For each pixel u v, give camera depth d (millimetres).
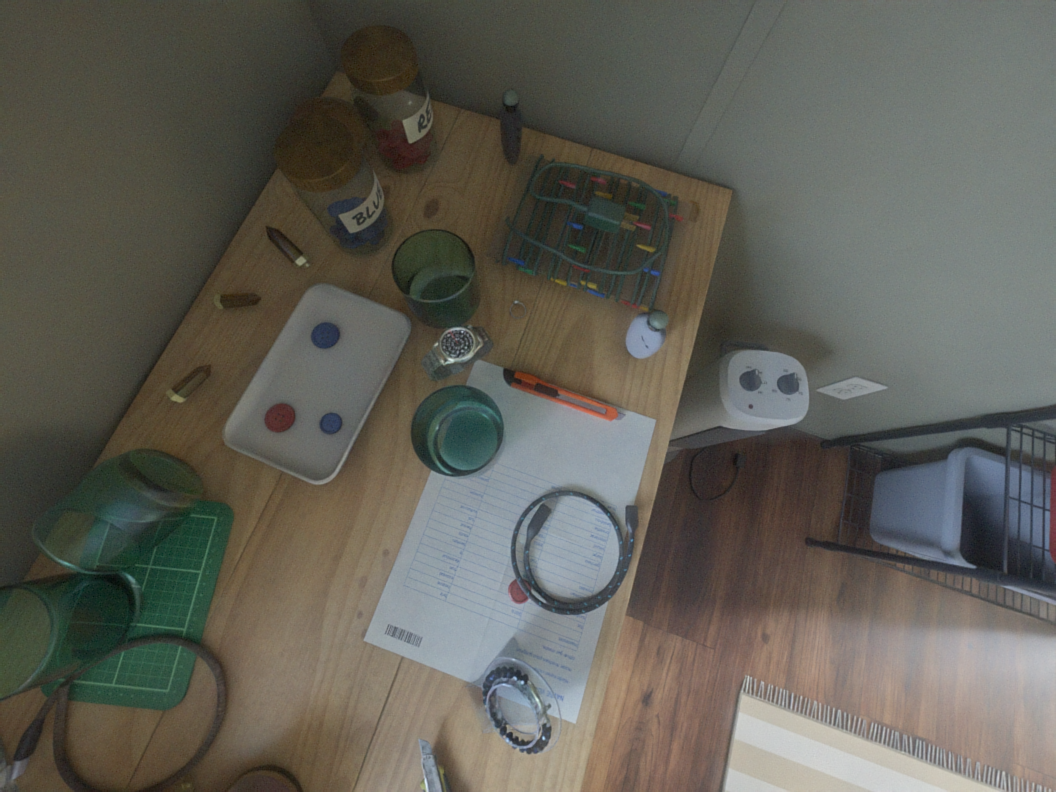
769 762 981
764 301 693
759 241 571
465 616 369
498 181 490
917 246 494
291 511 388
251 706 347
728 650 1046
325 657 358
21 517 359
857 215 482
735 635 1055
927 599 1089
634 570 383
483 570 379
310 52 491
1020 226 430
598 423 417
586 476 403
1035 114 340
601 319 447
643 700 1013
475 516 391
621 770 975
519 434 412
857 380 821
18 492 351
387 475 399
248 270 452
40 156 295
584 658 362
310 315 435
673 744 991
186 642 351
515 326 443
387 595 371
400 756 341
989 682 1042
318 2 459
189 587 367
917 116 369
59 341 343
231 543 380
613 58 410
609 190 456
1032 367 623
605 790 964
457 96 515
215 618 364
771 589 1086
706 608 1070
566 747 346
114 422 411
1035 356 600
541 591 371
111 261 361
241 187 462
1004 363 636
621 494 399
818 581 1094
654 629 1054
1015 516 943
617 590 378
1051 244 437
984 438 878
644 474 406
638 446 412
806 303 661
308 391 414
